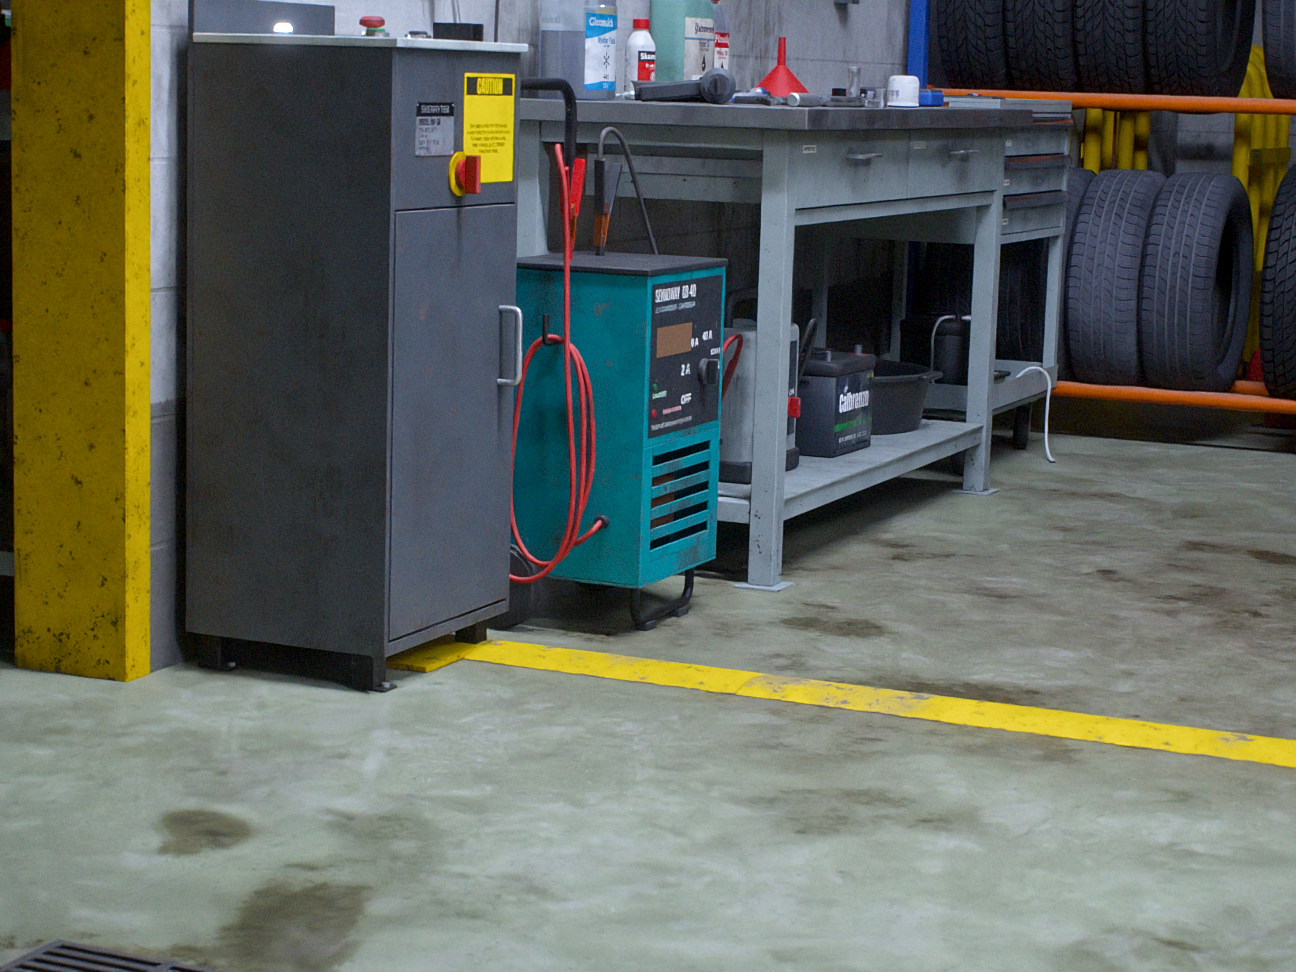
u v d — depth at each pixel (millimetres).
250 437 4045
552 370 4454
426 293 4012
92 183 3955
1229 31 7298
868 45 6928
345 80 3897
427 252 4004
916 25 7119
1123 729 3891
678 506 4564
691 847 3267
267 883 3073
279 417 4019
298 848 3214
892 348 7082
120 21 3898
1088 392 7114
